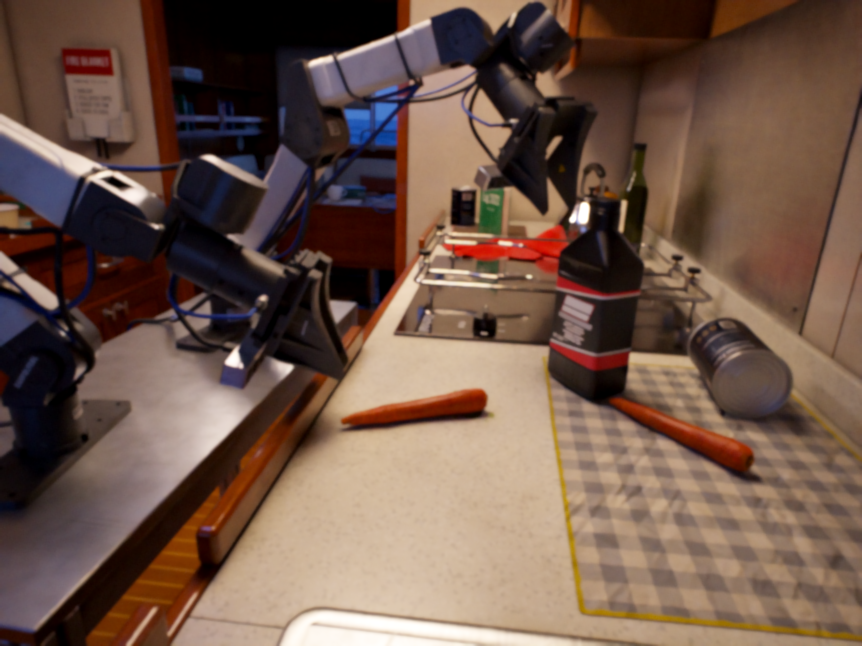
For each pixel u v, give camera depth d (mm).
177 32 3616
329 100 778
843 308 683
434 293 1084
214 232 566
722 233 1055
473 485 523
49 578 447
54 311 557
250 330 592
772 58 903
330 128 798
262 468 483
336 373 602
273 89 4624
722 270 1043
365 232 3413
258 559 426
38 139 515
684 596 406
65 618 432
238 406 722
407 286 1144
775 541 464
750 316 892
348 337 772
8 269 549
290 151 799
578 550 446
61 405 580
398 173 1976
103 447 624
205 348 877
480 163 1942
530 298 1075
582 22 1218
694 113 1259
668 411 673
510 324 931
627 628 379
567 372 711
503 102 707
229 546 426
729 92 1068
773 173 873
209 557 409
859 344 648
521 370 772
